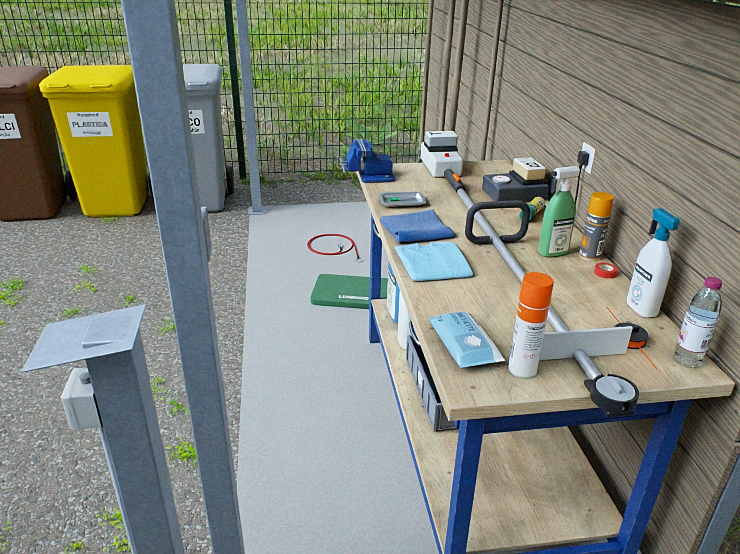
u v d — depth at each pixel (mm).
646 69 1658
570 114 2099
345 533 2005
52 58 8602
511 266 1785
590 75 1952
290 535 1995
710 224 1446
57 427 2408
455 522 1536
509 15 2581
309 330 3002
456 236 1986
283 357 2812
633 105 1753
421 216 2074
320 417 2474
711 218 1441
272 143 5136
